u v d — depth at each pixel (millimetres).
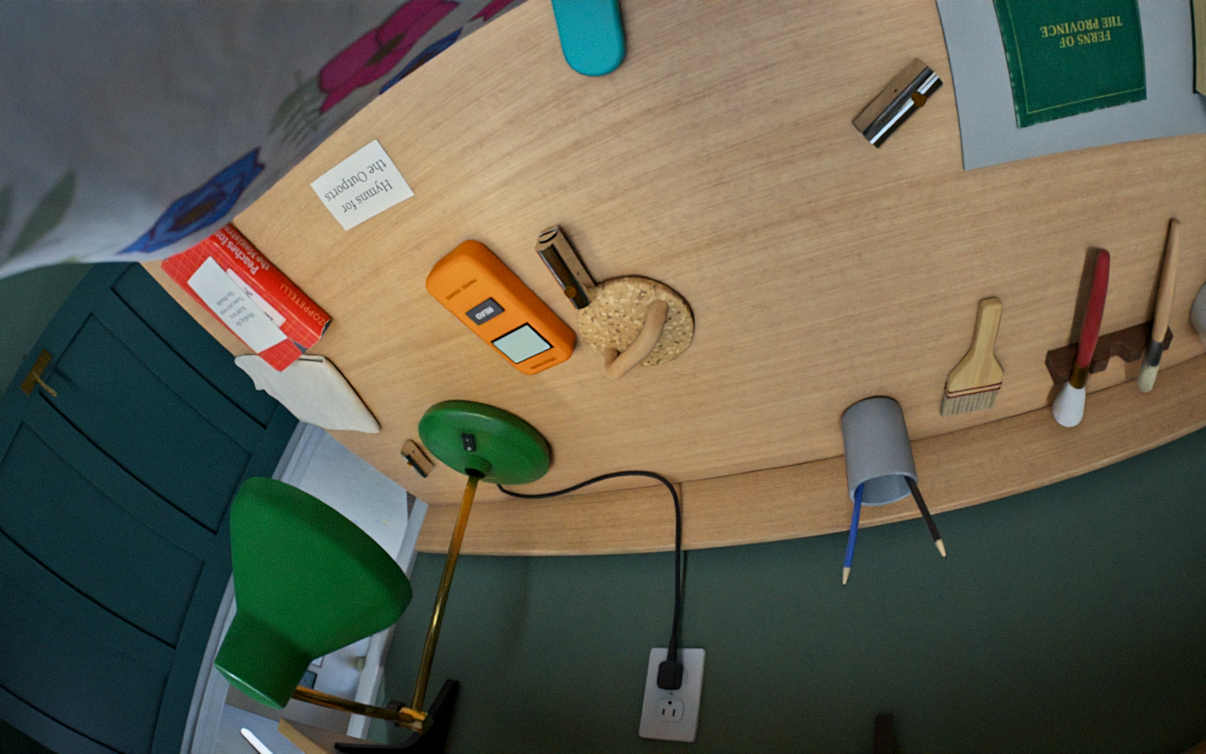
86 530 810
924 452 474
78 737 491
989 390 389
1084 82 166
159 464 1102
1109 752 165
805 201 308
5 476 580
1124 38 124
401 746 503
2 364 680
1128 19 112
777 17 217
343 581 241
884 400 438
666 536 592
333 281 441
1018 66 183
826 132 266
